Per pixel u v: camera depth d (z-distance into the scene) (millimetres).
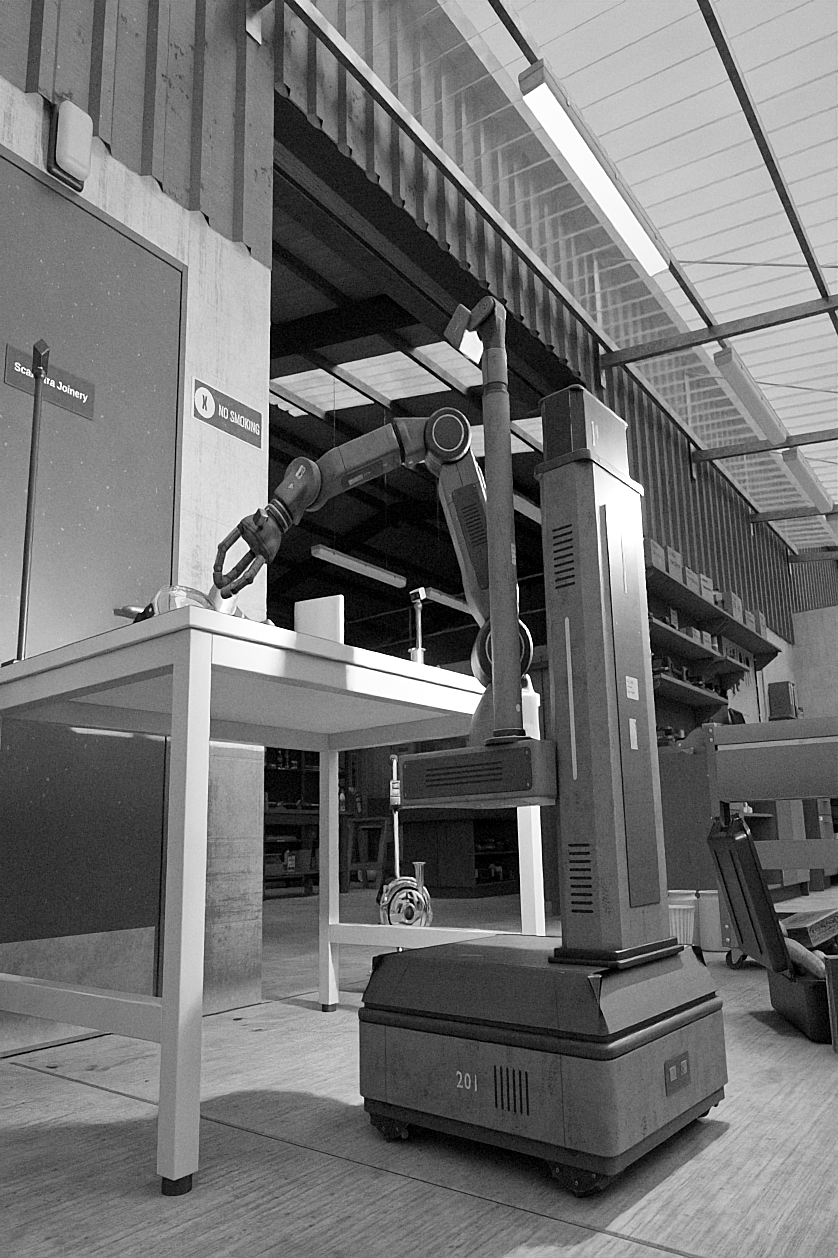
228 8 3242
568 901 1370
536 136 5150
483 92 4838
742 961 3199
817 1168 1274
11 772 2193
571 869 1373
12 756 2201
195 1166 1269
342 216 4138
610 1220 1120
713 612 6802
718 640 7486
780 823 6314
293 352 8102
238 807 2799
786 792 3155
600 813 1358
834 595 12697
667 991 1379
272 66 3416
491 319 1563
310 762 12159
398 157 4069
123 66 2784
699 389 7965
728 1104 1590
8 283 2357
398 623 19444
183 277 2885
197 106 3019
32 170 2458
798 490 10635
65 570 2391
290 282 7661
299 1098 1709
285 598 16900
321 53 3650
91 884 2337
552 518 1484
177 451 2770
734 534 8373
